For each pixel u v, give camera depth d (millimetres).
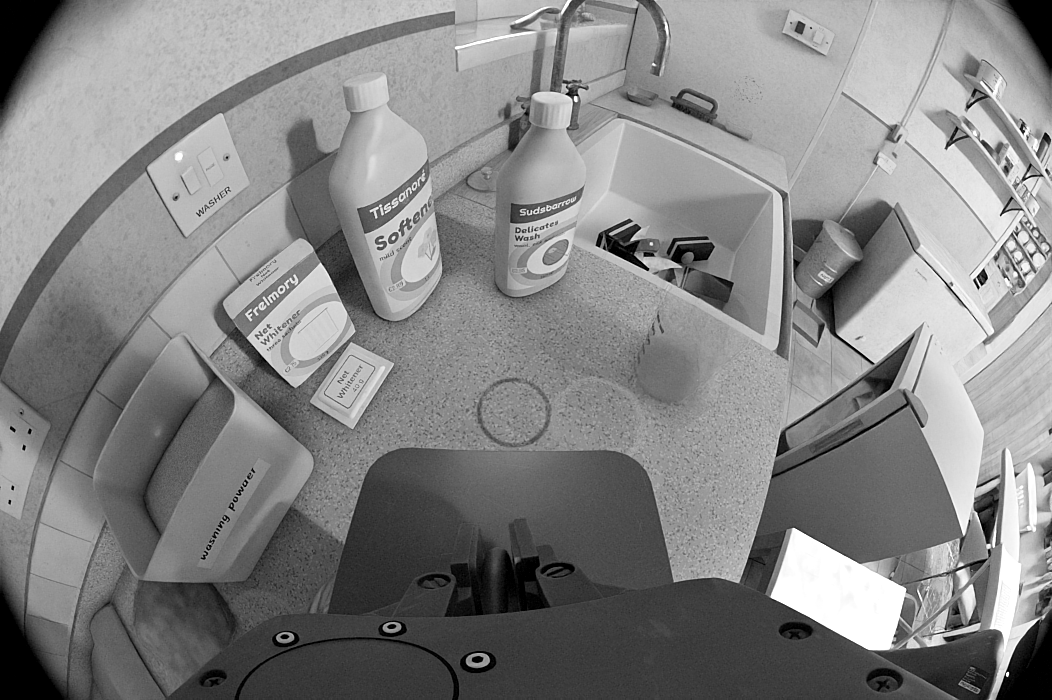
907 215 1147
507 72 525
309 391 352
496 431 352
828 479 727
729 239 900
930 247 1012
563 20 465
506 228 352
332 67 265
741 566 288
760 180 750
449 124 489
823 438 724
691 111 924
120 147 112
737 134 882
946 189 968
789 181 940
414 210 323
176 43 104
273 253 330
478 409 362
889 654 161
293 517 279
